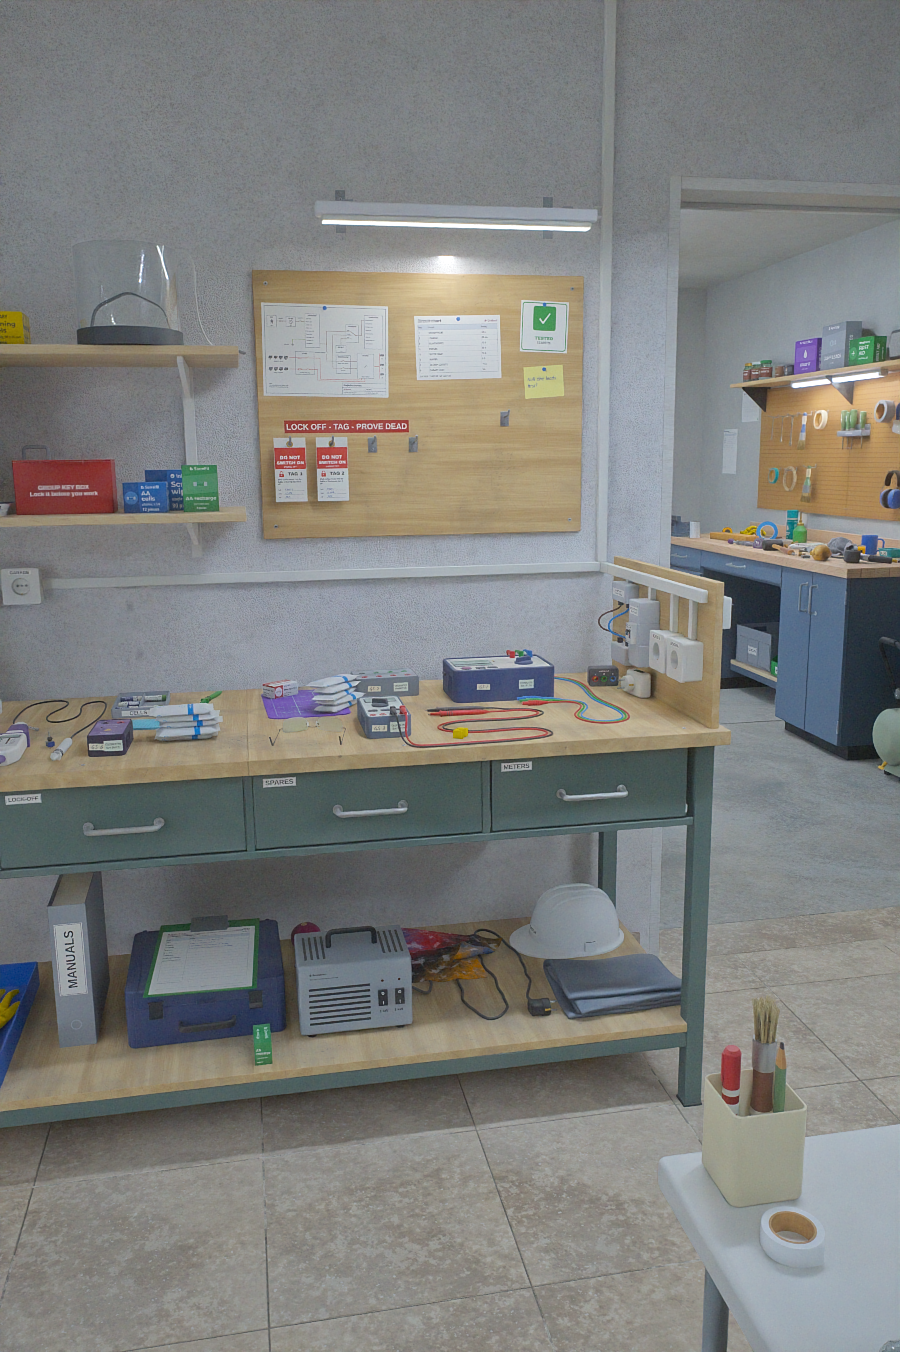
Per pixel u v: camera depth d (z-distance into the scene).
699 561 6.368
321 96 2.444
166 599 2.593
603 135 2.567
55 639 2.562
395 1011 2.297
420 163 2.512
